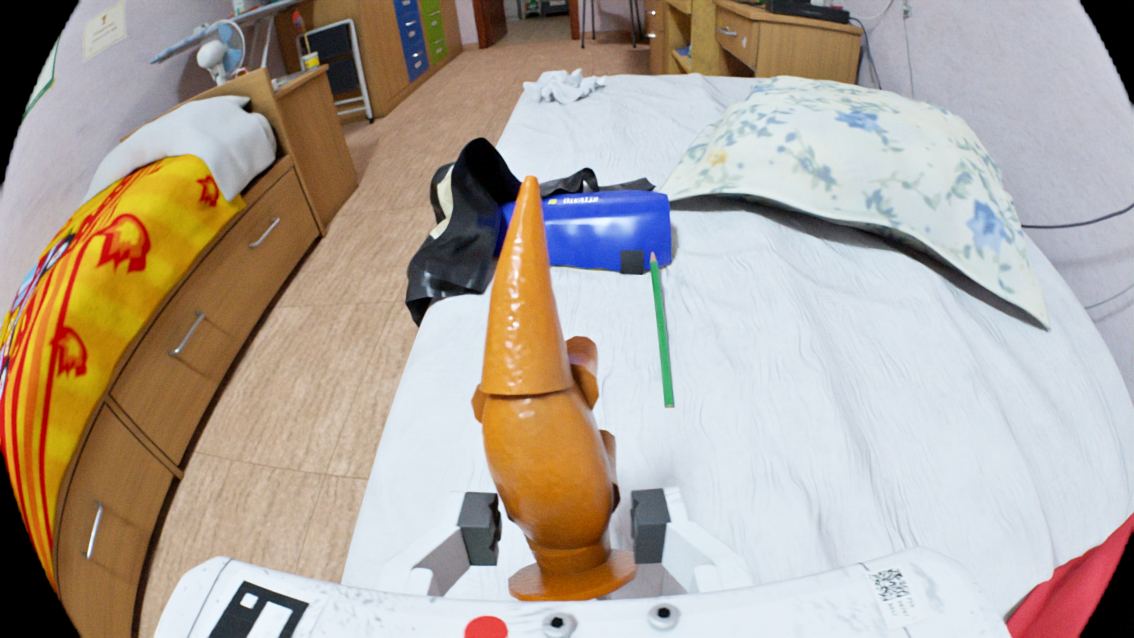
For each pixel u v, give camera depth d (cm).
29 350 34.4
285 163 117.9
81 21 50.9
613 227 43.3
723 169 48.3
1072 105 34.3
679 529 11.5
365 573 24.6
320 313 113.0
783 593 8.2
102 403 54.0
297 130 126.2
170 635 5.6
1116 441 20.4
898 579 7.8
